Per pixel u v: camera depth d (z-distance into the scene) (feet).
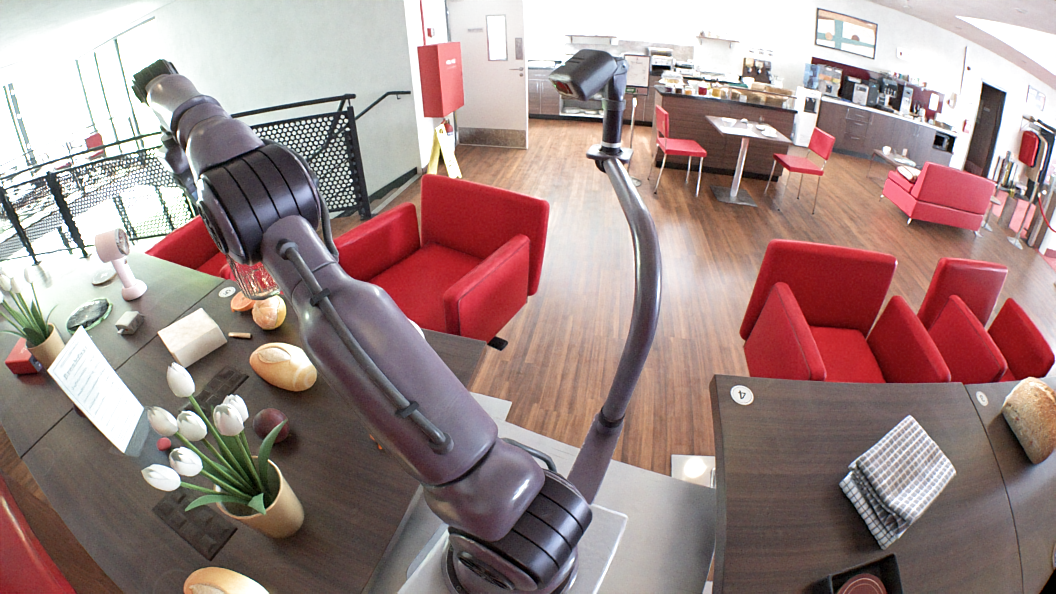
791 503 1.022
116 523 1.150
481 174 13.881
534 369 6.093
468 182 4.090
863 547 0.668
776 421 1.412
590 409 5.252
